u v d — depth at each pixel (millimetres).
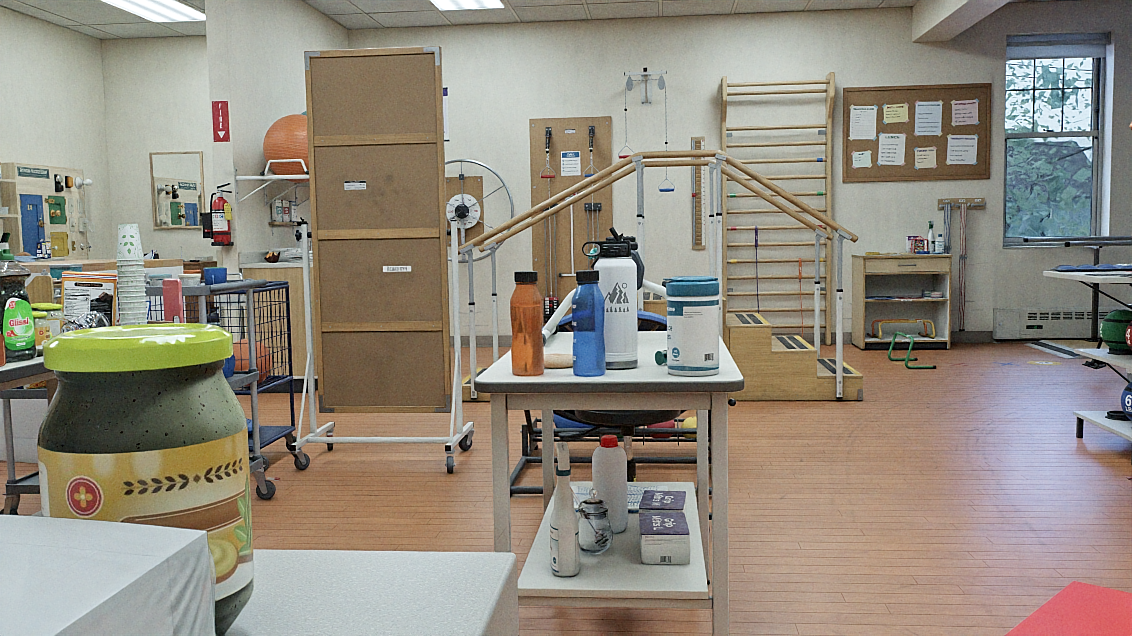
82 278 3024
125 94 9092
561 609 2733
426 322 4490
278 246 7174
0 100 7678
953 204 8403
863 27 8413
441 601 382
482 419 5513
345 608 377
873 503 3708
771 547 3224
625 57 8627
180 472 320
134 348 314
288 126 6454
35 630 216
